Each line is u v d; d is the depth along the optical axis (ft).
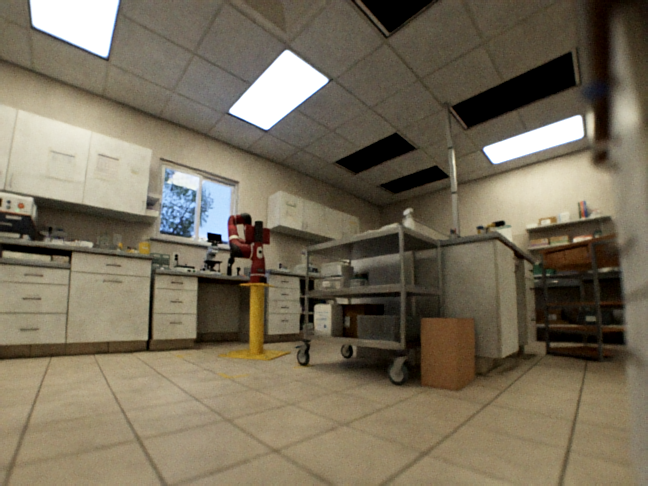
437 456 2.417
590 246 6.791
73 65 7.949
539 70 8.031
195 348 9.565
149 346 8.694
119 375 5.286
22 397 3.671
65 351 7.225
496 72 8.220
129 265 8.132
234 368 6.394
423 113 10.402
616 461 2.143
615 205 1.648
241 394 4.384
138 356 7.548
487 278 5.674
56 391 4.047
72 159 7.953
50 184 7.579
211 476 2.112
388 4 6.417
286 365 6.877
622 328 6.760
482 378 5.280
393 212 19.815
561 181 12.594
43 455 2.234
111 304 7.759
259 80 9.006
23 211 6.514
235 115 10.791
